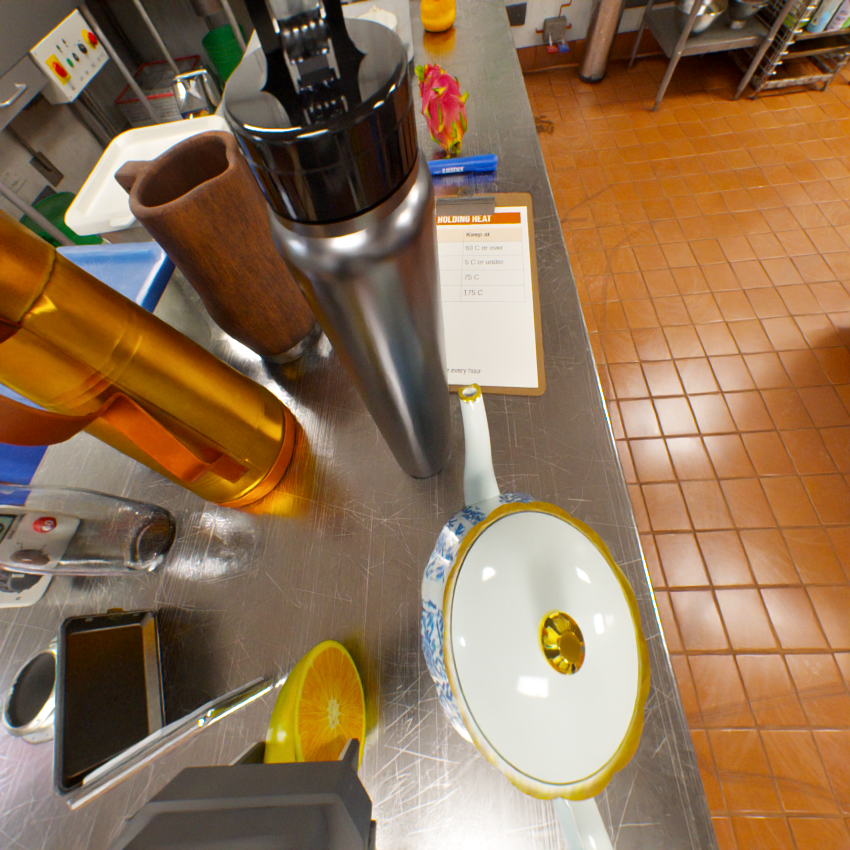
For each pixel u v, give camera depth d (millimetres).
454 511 299
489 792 221
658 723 228
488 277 405
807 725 872
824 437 1166
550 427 323
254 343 334
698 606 999
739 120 1948
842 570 1003
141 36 2203
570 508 291
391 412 188
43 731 235
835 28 1757
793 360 1296
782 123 1899
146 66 2193
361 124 78
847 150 1756
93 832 232
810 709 883
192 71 1643
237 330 316
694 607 999
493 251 423
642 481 1163
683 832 206
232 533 310
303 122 76
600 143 1984
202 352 244
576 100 2204
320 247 98
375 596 276
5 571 272
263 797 130
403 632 264
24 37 1316
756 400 1244
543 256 417
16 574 273
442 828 217
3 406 119
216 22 2159
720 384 1283
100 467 352
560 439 317
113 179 408
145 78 2153
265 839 115
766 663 930
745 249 1546
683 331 1396
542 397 337
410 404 183
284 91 83
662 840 205
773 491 1109
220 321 312
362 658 259
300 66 85
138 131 436
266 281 295
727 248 1558
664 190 1763
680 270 1532
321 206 88
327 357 384
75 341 164
